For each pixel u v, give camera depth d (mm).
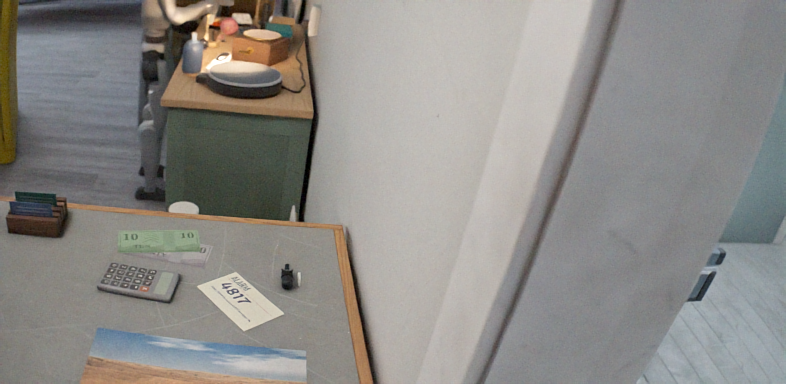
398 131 860
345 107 1359
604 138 386
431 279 656
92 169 2881
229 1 2517
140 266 919
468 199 571
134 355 762
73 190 2674
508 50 508
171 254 983
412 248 739
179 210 1669
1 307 758
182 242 1018
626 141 391
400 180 825
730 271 3114
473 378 491
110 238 984
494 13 544
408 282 742
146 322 827
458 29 641
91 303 831
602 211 417
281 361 818
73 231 976
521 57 438
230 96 1814
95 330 784
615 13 347
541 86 403
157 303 869
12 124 2721
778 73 389
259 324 877
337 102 1493
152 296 866
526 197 412
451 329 528
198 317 863
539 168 398
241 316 884
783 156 3177
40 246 915
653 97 377
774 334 2590
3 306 762
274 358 820
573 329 475
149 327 819
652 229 435
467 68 604
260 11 3948
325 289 984
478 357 478
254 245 1056
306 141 1881
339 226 1164
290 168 1919
